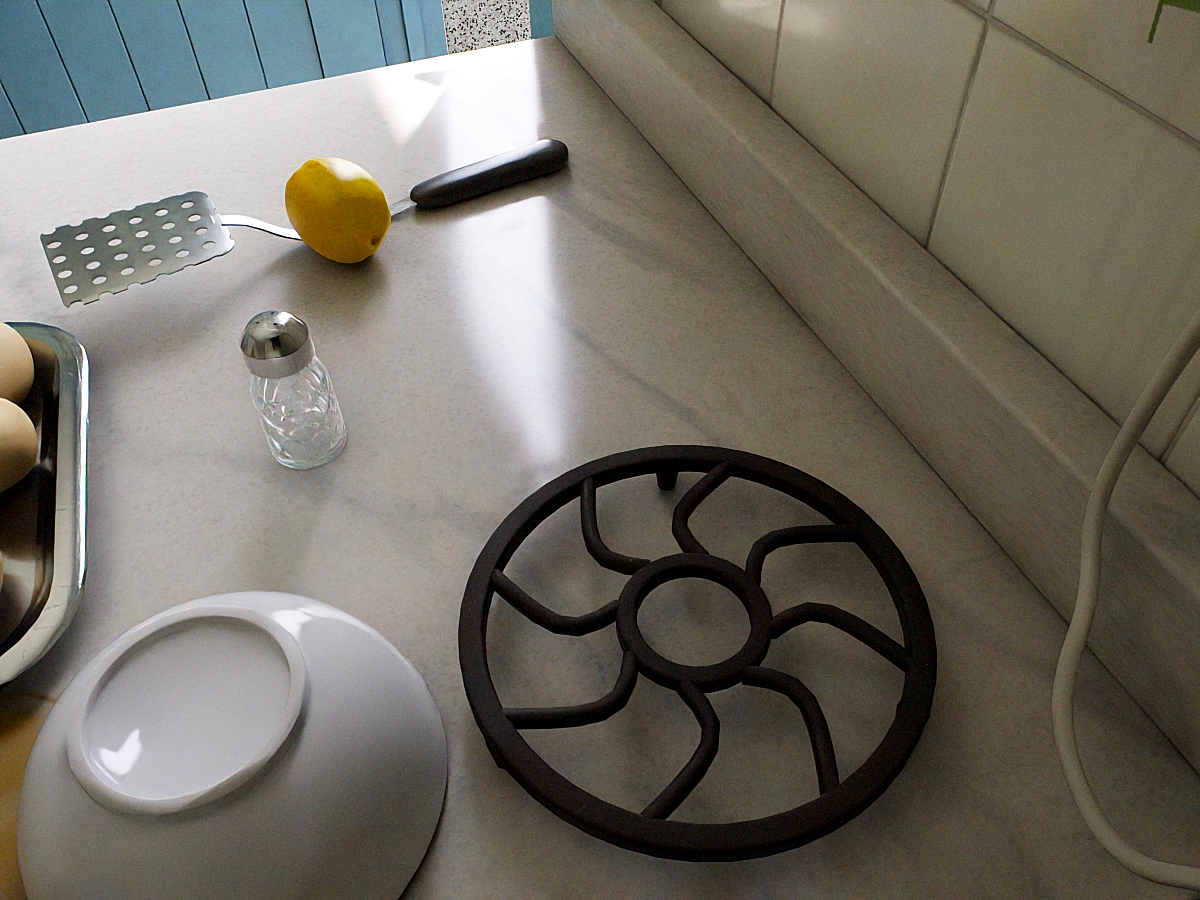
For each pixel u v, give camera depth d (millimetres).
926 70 420
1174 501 345
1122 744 352
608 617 368
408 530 425
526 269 555
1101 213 354
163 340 517
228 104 697
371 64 1782
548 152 617
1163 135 321
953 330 412
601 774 347
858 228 465
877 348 457
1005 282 412
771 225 520
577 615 393
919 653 354
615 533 422
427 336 516
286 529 427
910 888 318
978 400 397
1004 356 400
